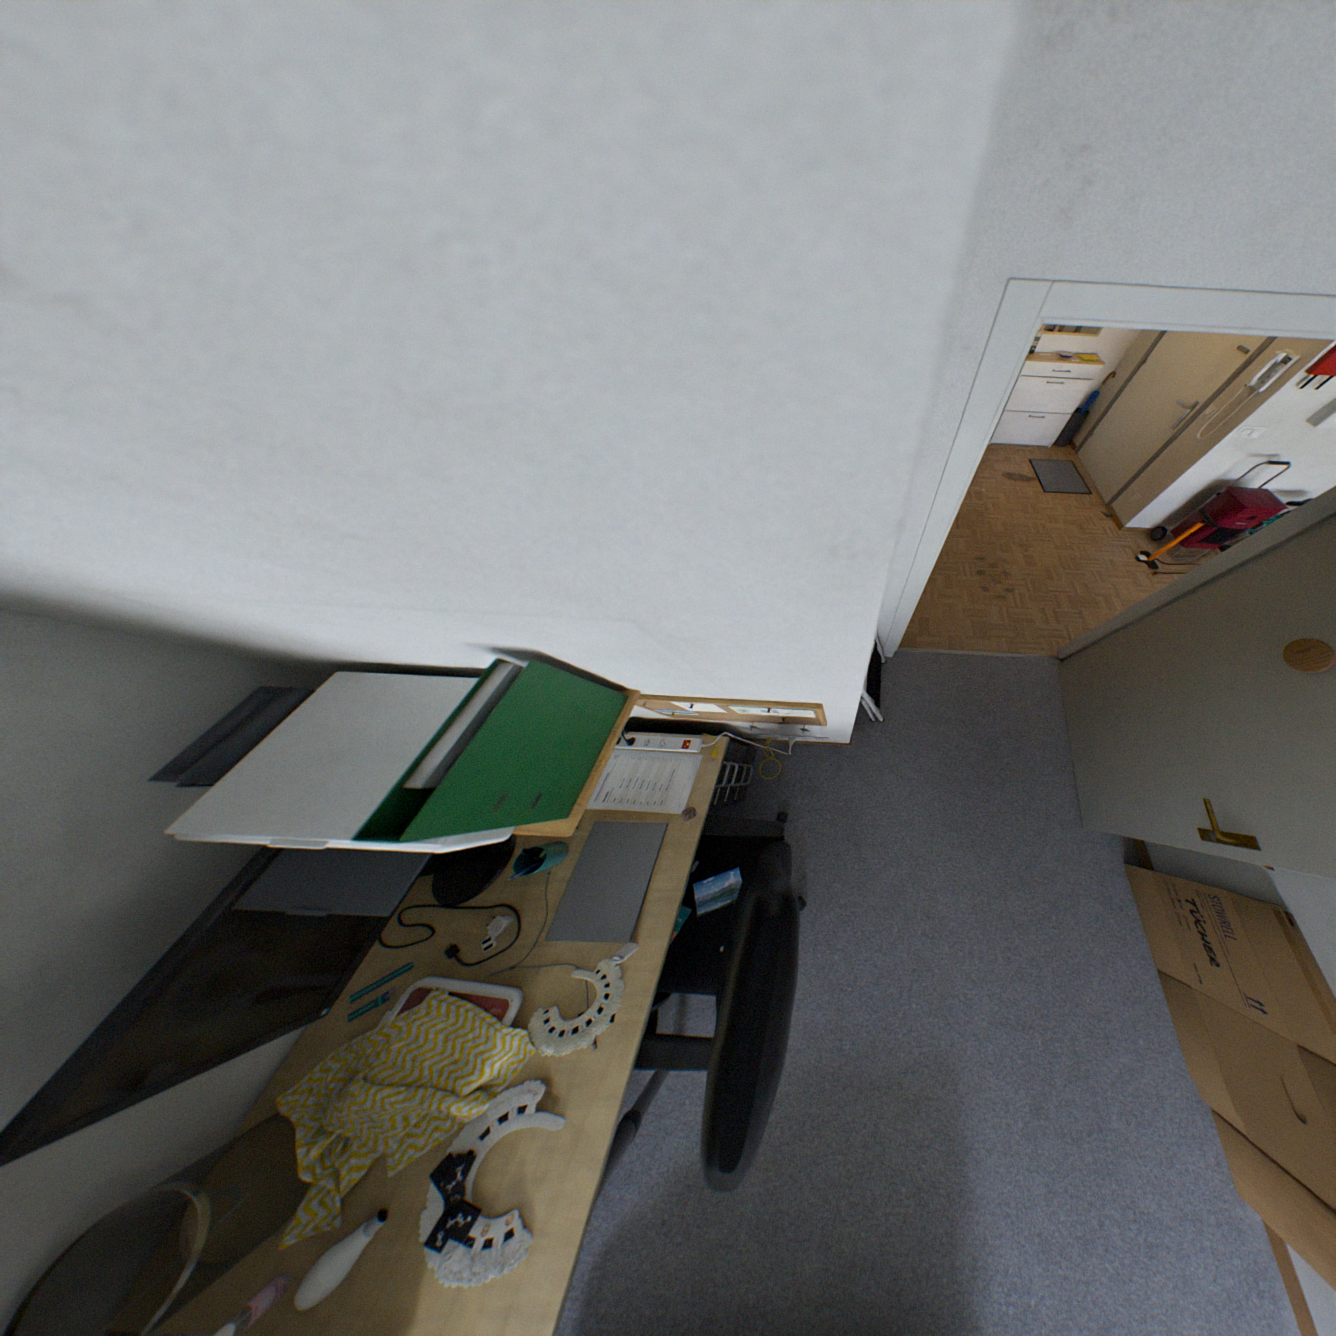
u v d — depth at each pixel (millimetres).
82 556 365
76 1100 518
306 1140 743
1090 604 2661
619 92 98
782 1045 669
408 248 131
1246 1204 1140
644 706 1014
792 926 762
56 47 96
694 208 118
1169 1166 1178
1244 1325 1021
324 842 547
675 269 132
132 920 645
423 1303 669
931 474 941
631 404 183
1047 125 437
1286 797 991
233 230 128
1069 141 447
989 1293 1037
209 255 135
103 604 492
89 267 140
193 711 685
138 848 644
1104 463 3516
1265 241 519
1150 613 1690
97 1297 618
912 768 1911
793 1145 1179
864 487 227
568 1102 813
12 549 358
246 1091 794
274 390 185
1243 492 2485
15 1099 564
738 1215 1099
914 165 107
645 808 1173
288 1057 839
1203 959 1312
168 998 584
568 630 499
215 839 556
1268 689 1094
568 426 196
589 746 731
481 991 888
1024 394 3536
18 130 109
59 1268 600
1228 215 497
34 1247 588
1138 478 3049
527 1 87
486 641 564
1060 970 1455
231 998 646
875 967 1442
